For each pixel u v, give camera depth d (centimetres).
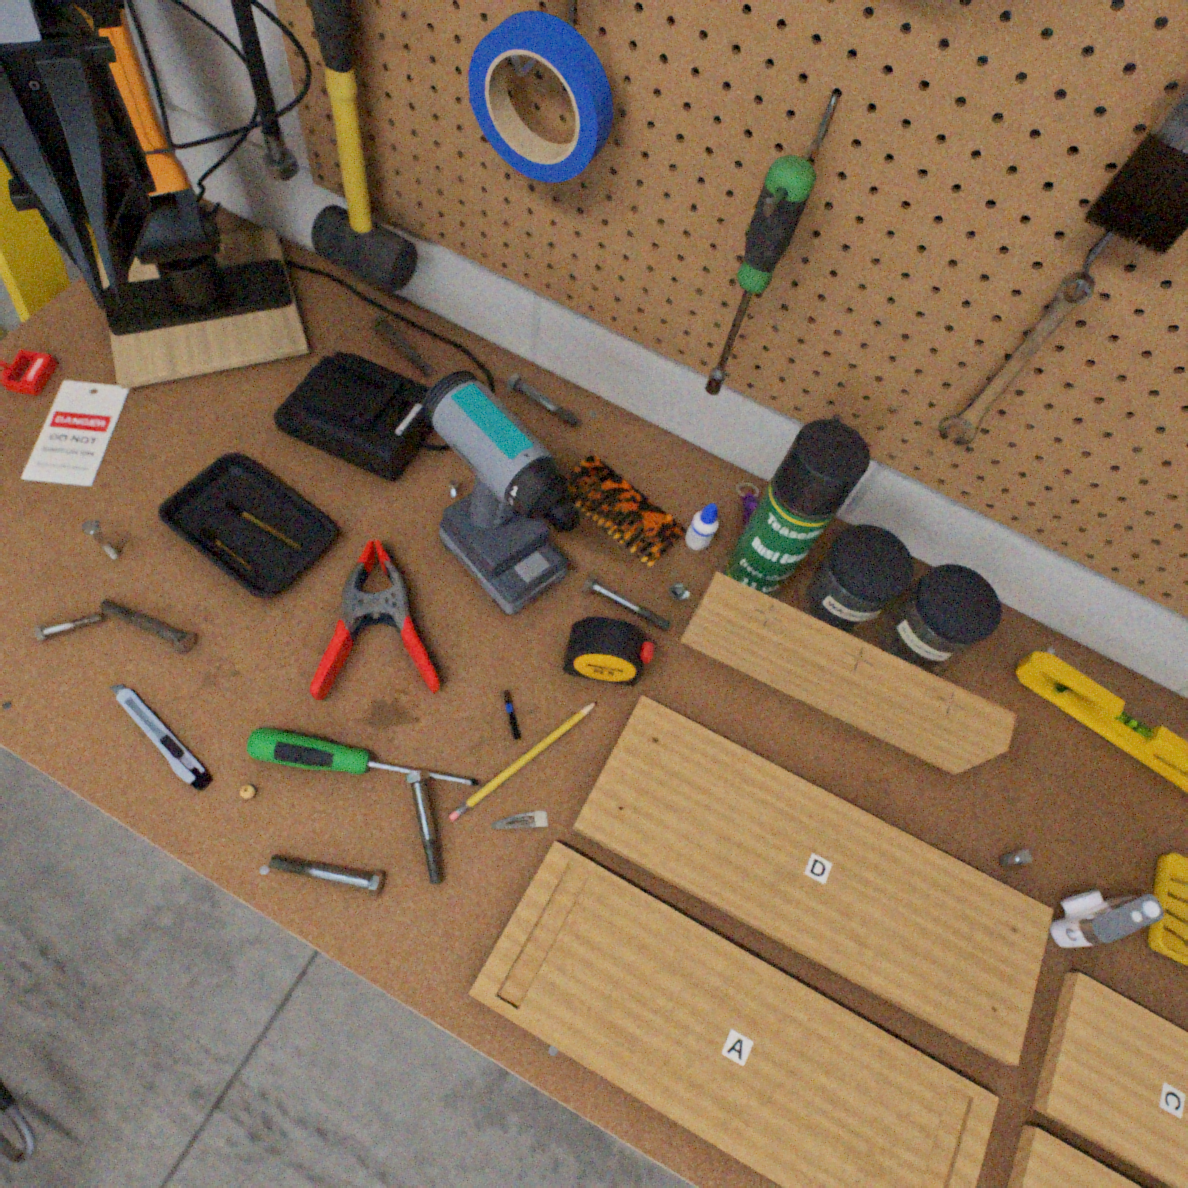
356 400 83.6
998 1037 66.5
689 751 74.4
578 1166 135.9
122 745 70.8
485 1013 64.9
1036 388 63.3
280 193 93.5
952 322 62.4
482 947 67.0
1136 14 42.7
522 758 73.6
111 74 43.6
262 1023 139.9
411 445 84.5
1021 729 81.2
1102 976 71.4
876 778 77.3
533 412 91.7
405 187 79.7
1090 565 74.7
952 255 58.2
